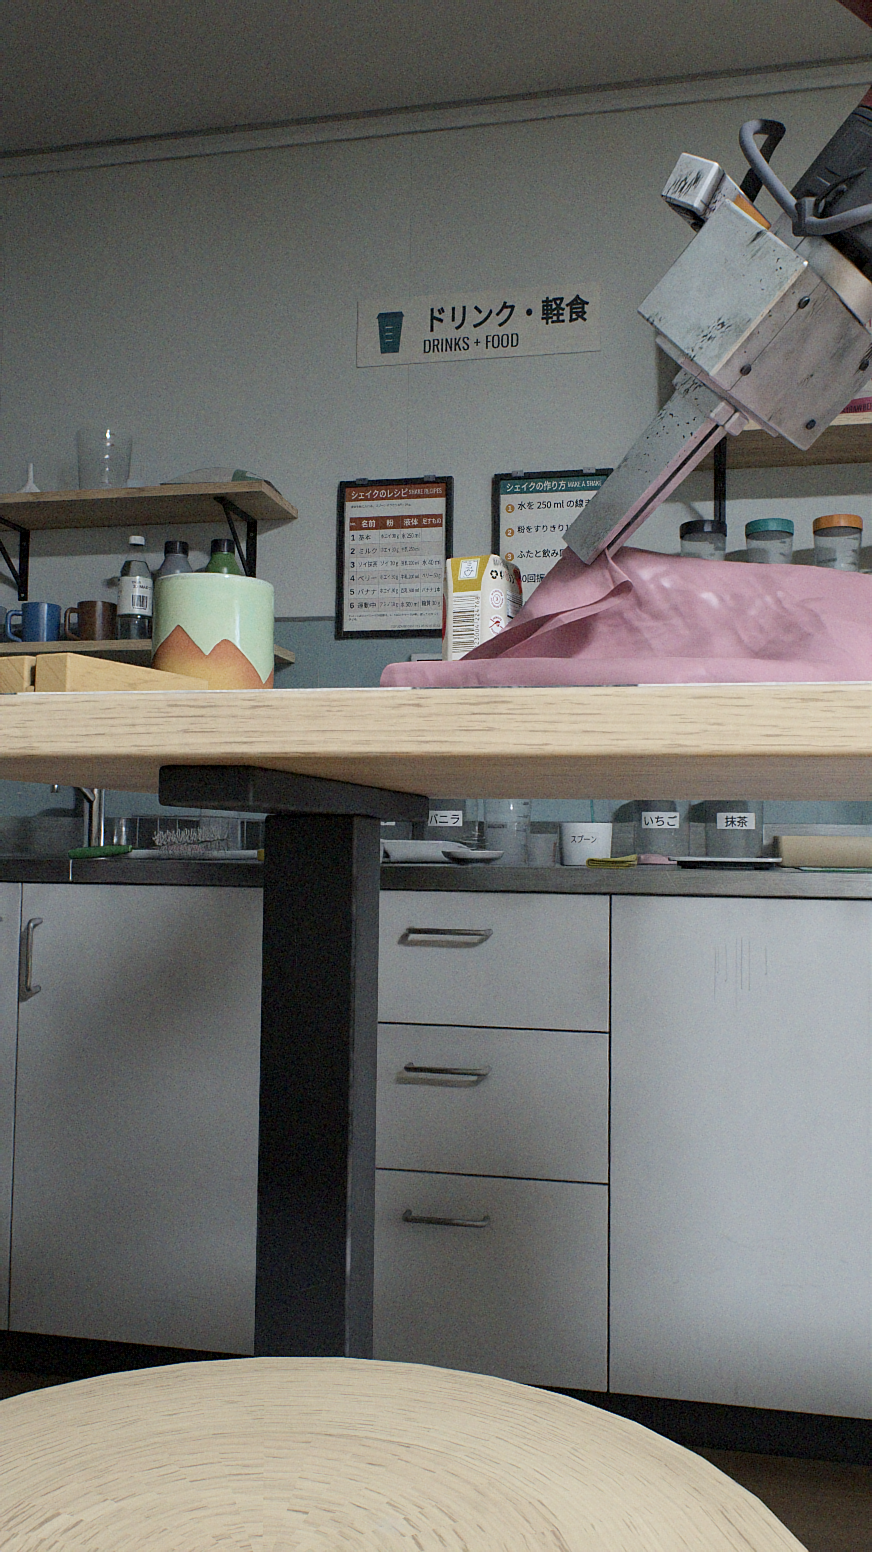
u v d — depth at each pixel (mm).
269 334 2740
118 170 2839
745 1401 1854
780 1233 1857
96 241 2840
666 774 665
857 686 525
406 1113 1984
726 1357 1863
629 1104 1913
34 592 2823
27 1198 2110
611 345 2581
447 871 1980
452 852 2018
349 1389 487
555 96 2634
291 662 2675
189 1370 502
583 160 2615
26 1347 2168
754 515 2501
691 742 537
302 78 2600
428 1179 1971
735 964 1892
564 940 1948
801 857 2229
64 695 601
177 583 873
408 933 1966
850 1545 1661
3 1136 2126
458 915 1985
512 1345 1929
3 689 744
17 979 2138
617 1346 1896
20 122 2773
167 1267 2052
